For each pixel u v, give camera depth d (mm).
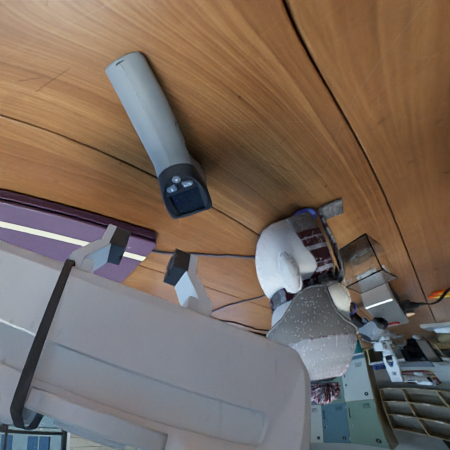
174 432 80
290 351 108
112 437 65
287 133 194
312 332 230
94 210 329
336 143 187
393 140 174
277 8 112
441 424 1975
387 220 271
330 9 113
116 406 85
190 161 187
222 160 241
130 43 139
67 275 105
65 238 348
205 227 350
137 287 556
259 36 123
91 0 113
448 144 178
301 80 143
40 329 85
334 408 2632
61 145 235
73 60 153
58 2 114
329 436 2558
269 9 113
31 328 92
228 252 407
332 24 118
